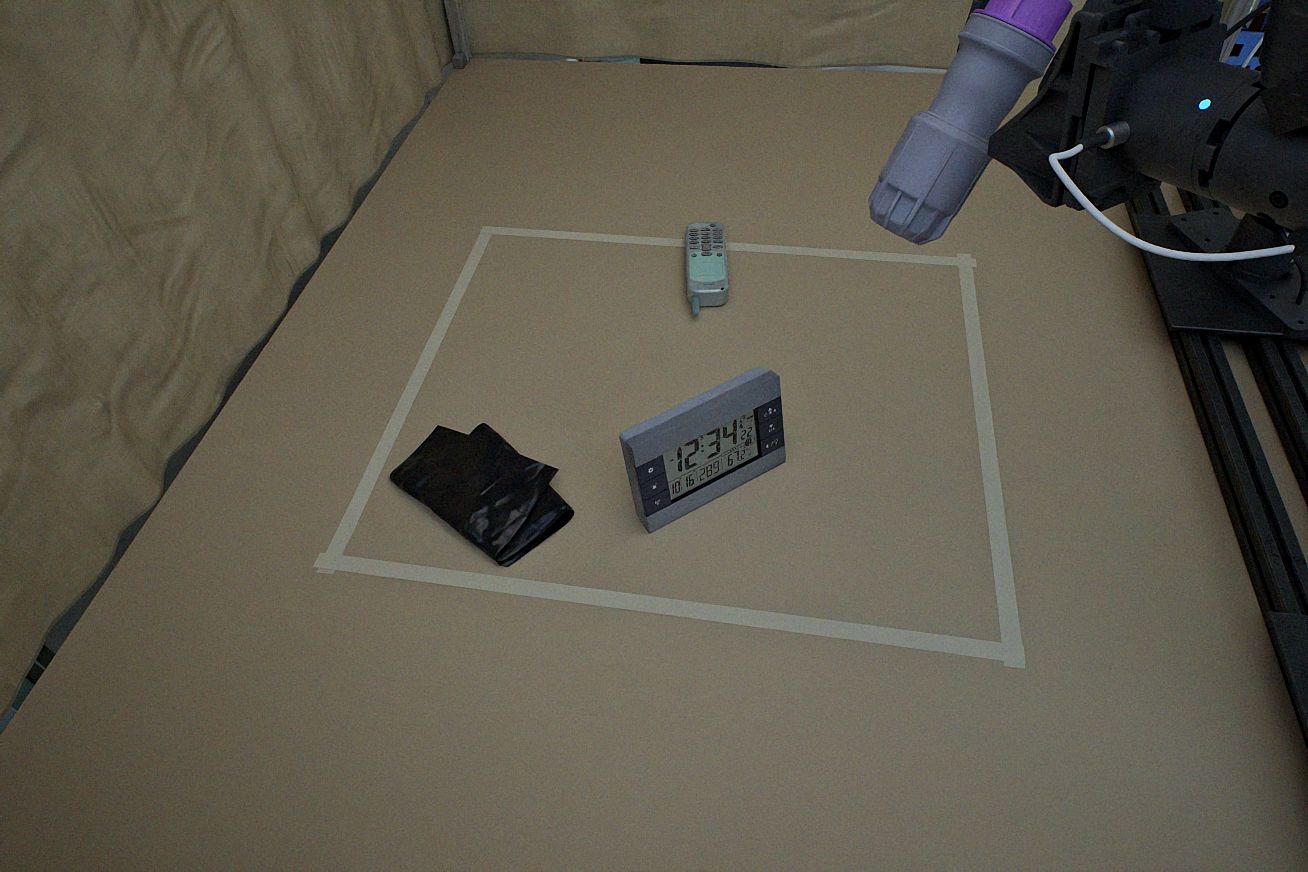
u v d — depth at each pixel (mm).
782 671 675
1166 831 585
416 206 1135
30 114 652
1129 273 975
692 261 990
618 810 611
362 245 1083
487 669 689
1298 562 683
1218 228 947
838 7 1273
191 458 856
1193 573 716
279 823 617
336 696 679
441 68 1389
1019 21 523
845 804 607
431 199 1145
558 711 662
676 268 1021
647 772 628
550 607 724
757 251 1035
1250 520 716
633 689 671
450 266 1045
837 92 1284
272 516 802
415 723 662
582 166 1181
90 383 740
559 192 1141
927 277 988
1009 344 908
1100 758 619
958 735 635
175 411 846
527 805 617
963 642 684
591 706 664
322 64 1047
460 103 1318
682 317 962
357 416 884
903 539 752
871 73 1318
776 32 1312
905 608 707
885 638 690
